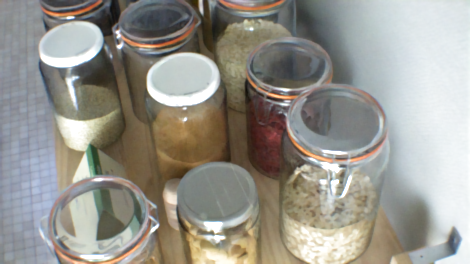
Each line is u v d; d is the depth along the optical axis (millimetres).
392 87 773
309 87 734
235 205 646
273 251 766
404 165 786
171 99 721
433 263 677
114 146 903
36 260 2721
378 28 774
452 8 585
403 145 777
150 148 898
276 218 802
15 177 3083
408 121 747
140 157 886
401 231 838
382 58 783
